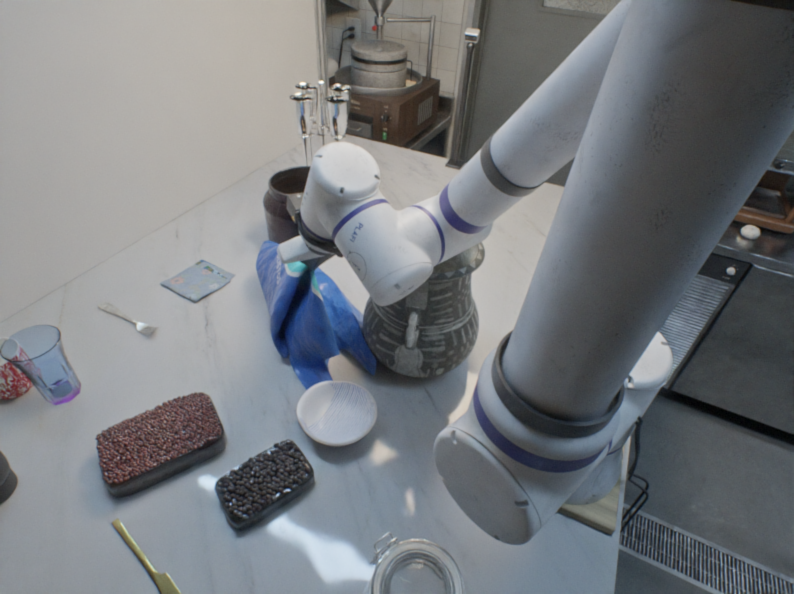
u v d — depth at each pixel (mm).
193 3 1220
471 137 2505
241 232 1351
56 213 1069
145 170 1245
